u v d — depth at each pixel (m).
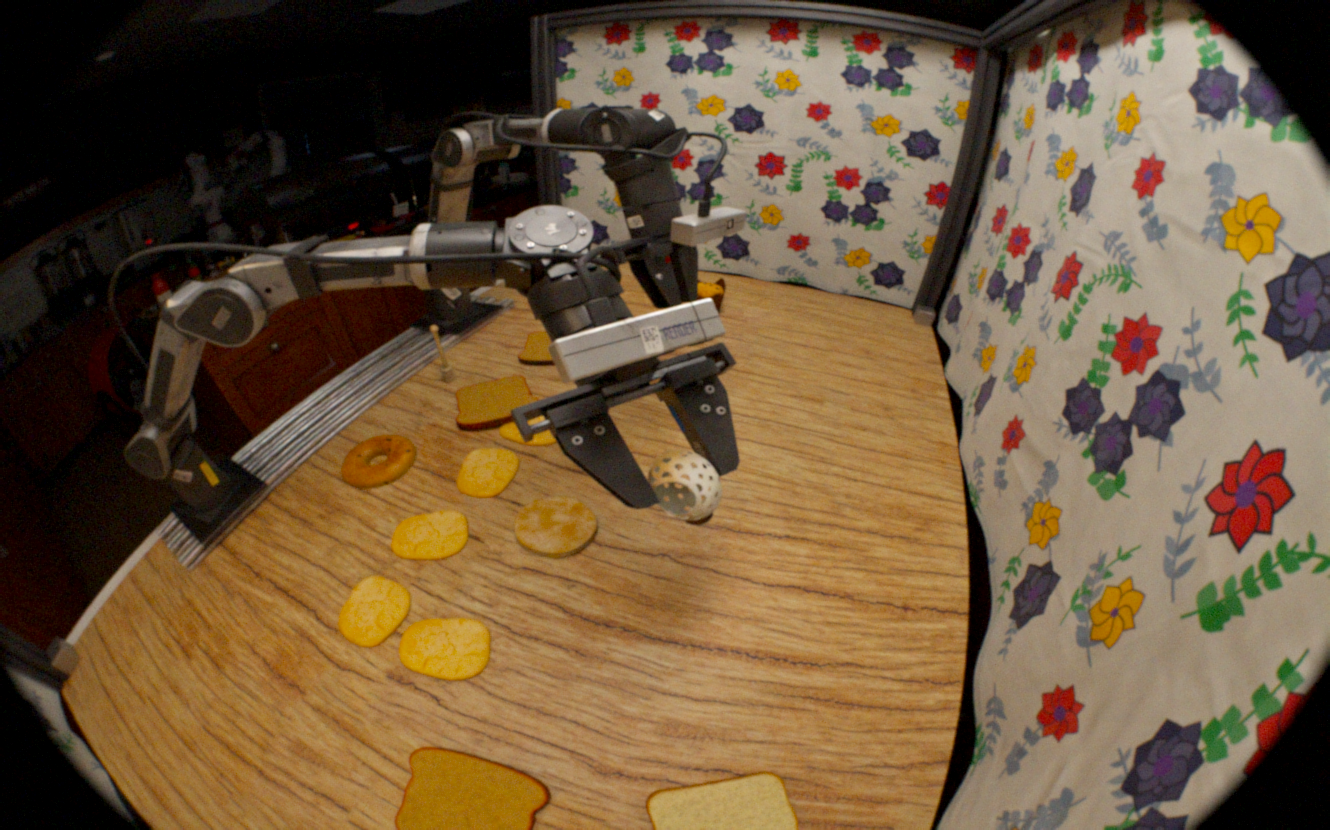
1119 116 0.214
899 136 0.694
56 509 1.110
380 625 0.344
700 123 0.801
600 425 0.282
